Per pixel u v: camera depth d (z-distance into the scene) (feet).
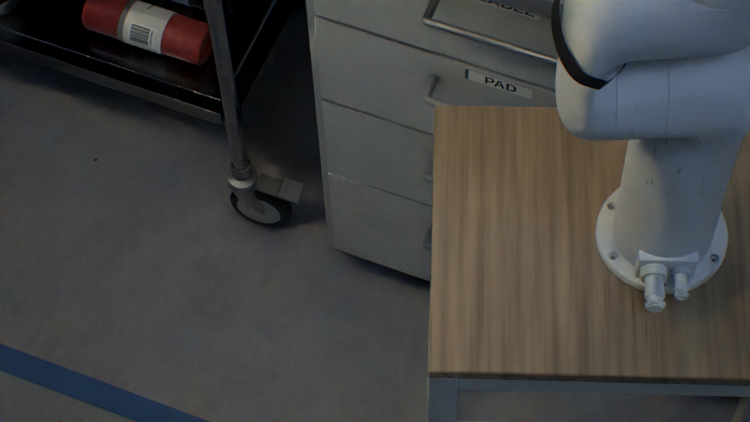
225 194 9.223
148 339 8.807
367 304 8.866
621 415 8.514
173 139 9.408
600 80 4.506
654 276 5.341
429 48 6.797
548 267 5.500
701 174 4.919
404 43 6.857
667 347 5.347
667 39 4.383
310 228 9.101
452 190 5.654
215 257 9.033
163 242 9.088
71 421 8.594
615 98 4.640
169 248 9.069
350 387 8.637
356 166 7.795
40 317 8.890
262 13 8.589
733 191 5.617
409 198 7.873
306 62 9.634
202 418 8.579
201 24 8.345
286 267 8.989
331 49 7.078
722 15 4.331
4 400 8.663
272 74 9.601
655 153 4.951
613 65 4.490
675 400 8.545
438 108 5.816
